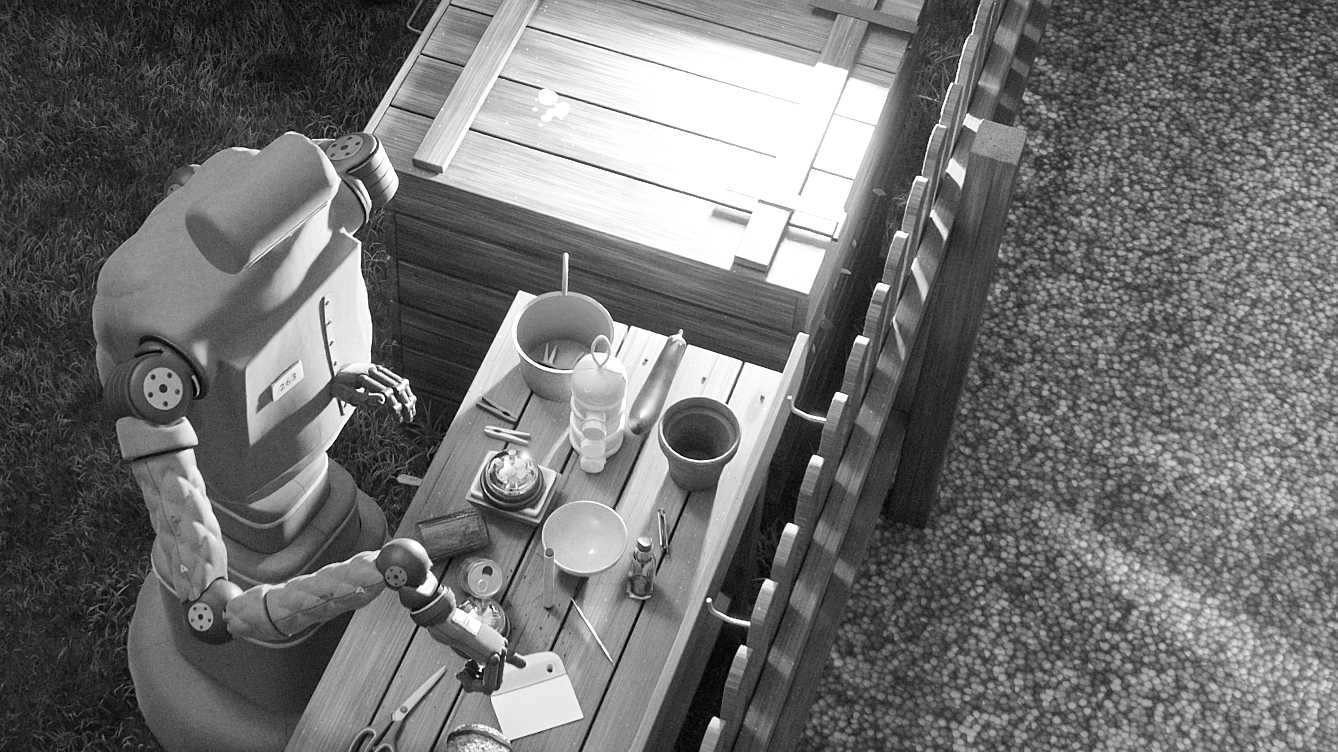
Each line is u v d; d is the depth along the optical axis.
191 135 5.240
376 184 3.538
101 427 4.688
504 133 4.150
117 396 3.246
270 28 5.444
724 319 4.066
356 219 3.508
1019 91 4.940
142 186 5.103
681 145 4.134
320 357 3.528
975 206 3.844
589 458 3.634
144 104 5.297
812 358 4.266
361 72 5.383
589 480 3.659
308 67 5.389
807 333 4.059
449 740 3.268
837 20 4.327
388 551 3.107
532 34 4.321
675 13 4.362
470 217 4.136
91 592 4.417
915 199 3.617
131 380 3.229
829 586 4.099
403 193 4.161
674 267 4.018
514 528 3.595
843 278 4.394
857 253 4.520
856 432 3.587
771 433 3.587
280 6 5.484
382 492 4.591
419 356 4.505
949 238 3.902
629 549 3.571
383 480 4.611
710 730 2.988
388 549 3.111
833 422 3.328
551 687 3.391
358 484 4.603
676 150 4.126
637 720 3.367
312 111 5.255
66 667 4.306
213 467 3.457
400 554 3.100
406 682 3.406
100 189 5.128
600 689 3.402
